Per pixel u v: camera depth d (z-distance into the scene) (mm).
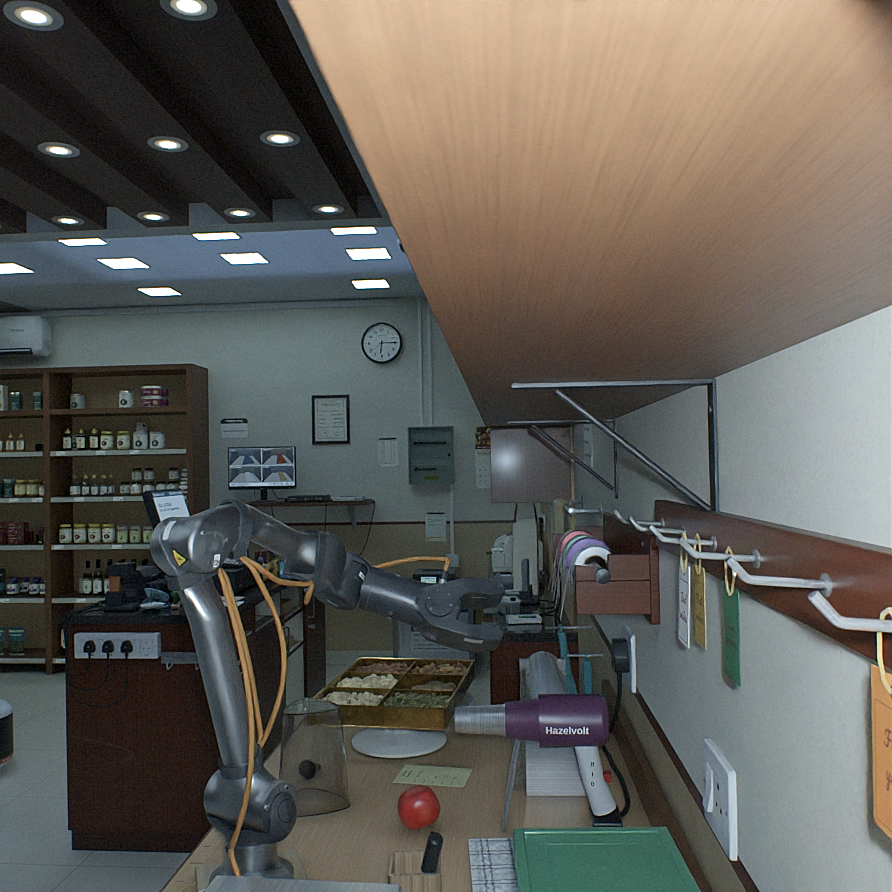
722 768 850
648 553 1236
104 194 3278
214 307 6091
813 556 563
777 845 702
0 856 3050
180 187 3520
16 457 5963
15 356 6102
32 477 6178
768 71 185
